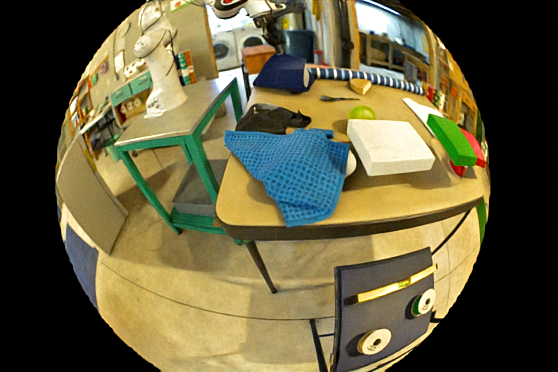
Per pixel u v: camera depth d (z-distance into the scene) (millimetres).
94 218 831
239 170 383
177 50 1244
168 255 1001
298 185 306
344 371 231
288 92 617
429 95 672
